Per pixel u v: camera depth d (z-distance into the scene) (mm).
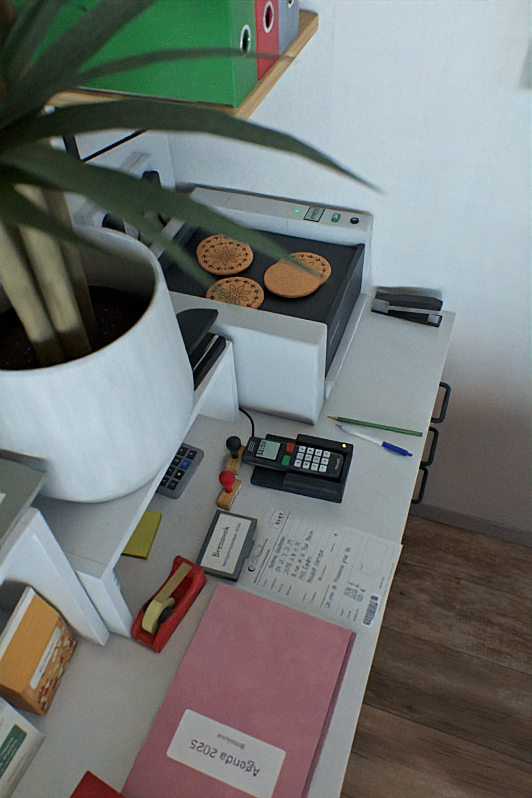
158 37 737
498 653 1605
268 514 1009
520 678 1564
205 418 1142
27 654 764
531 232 1122
